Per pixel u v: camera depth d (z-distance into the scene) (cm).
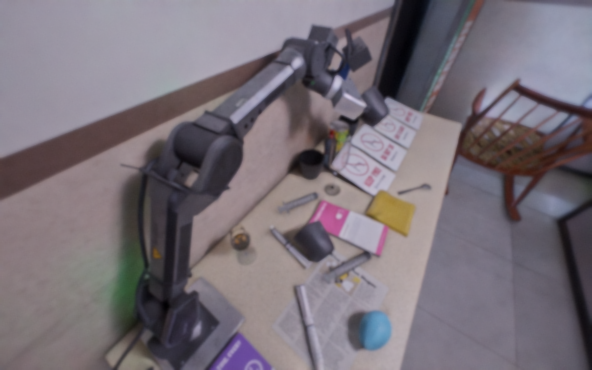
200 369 39.9
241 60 40.3
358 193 71.9
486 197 170.3
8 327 27.3
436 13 175.6
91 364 40.4
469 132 171.0
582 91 158.5
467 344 104.5
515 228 151.0
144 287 32.8
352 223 61.8
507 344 104.9
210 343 42.6
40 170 23.8
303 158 74.9
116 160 29.7
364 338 40.9
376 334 40.3
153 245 28.5
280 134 62.7
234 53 38.4
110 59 24.9
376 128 92.3
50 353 33.1
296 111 64.9
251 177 59.3
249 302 48.6
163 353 36.2
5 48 18.8
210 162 25.5
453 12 170.0
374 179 74.5
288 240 57.7
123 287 39.3
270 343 43.6
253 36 40.3
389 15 99.0
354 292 50.5
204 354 41.4
